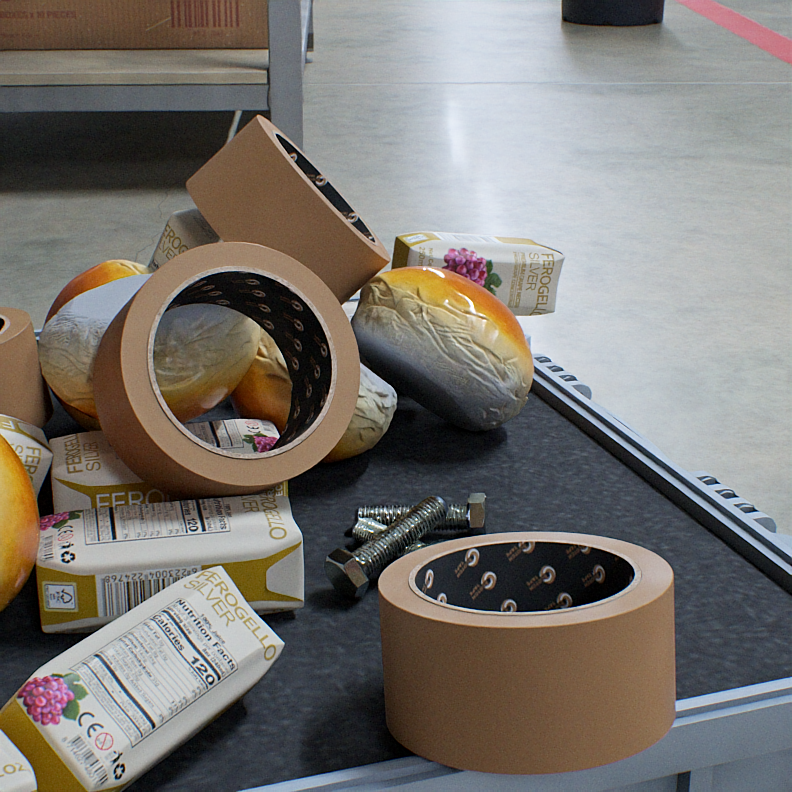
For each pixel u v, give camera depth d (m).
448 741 0.499
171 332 0.658
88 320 0.676
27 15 2.038
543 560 0.566
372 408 0.720
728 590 0.643
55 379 0.687
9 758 0.441
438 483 0.745
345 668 0.584
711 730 0.541
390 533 0.641
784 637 0.606
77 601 0.593
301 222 0.747
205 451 0.606
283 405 0.713
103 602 0.595
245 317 0.684
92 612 0.595
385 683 0.528
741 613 0.624
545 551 0.565
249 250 0.632
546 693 0.485
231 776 0.518
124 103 1.899
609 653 0.489
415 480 0.749
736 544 0.680
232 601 0.545
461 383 0.753
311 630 0.611
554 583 0.567
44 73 1.882
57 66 1.925
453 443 0.792
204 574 0.548
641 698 0.500
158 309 0.611
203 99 1.901
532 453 0.780
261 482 0.613
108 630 0.511
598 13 3.542
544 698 0.486
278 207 0.746
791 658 0.591
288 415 0.714
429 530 0.654
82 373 0.671
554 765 0.491
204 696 0.513
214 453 0.608
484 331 0.752
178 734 0.502
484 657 0.486
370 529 0.671
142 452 0.617
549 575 0.567
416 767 0.508
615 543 0.559
